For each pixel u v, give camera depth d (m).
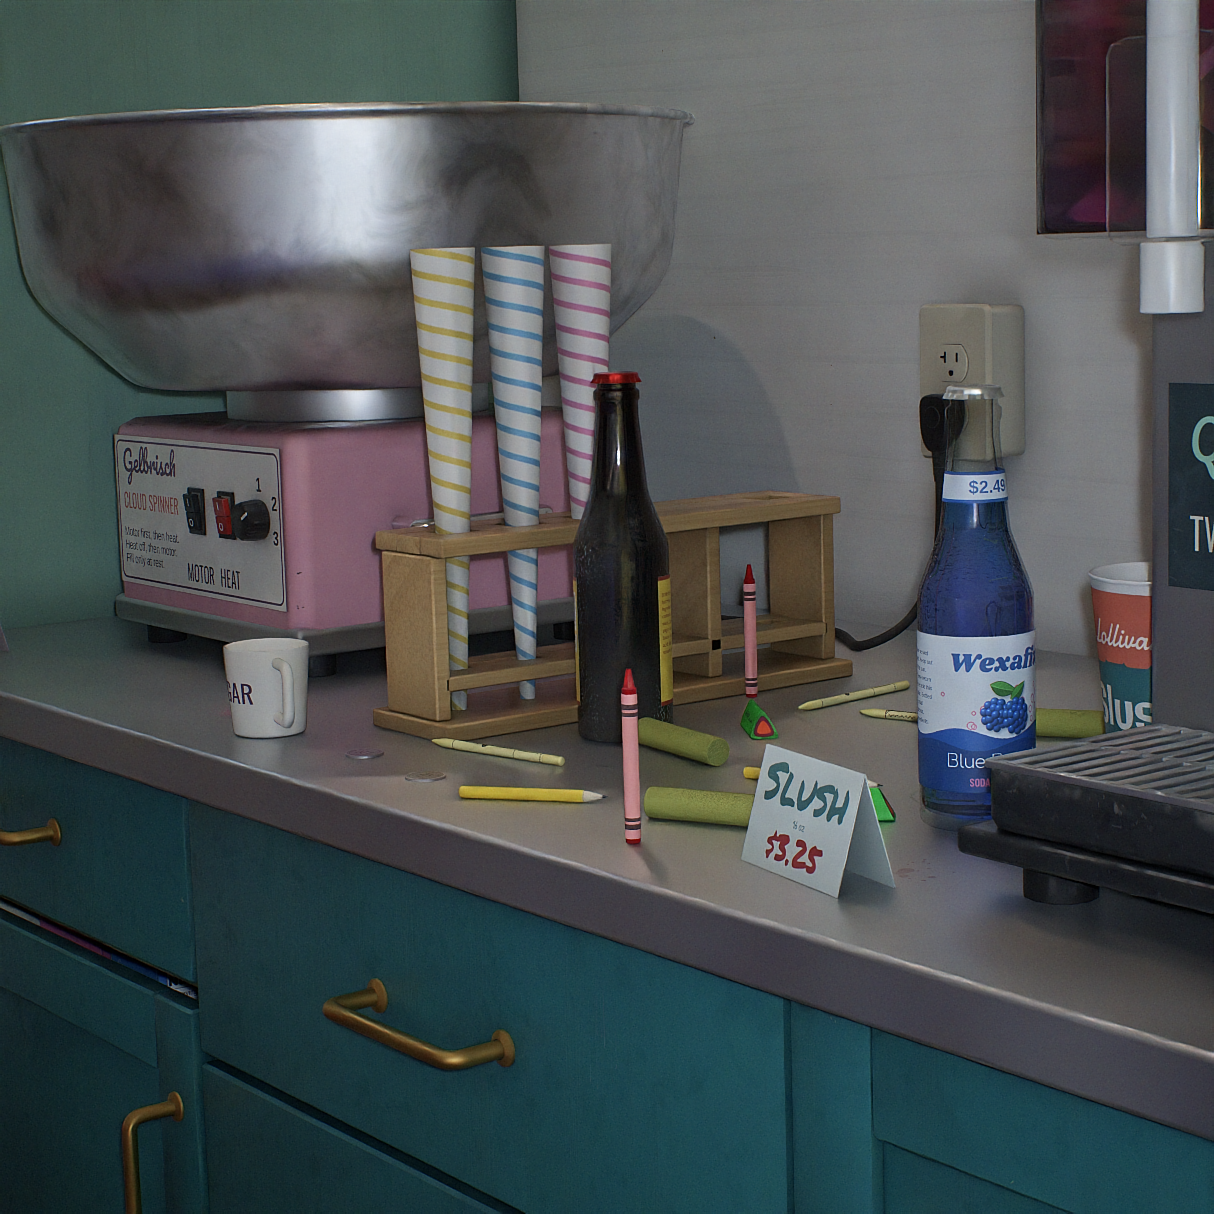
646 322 2.266
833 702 1.655
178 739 1.605
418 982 1.410
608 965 1.259
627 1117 1.259
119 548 2.201
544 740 1.566
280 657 1.589
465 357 1.577
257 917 1.559
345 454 1.810
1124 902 1.142
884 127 1.992
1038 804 1.117
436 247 1.729
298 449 1.791
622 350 2.299
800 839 1.199
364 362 1.788
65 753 1.726
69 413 2.160
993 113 1.895
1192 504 1.195
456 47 2.367
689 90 2.182
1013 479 1.918
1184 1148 0.960
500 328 1.603
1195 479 1.192
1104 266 1.823
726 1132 1.195
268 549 1.821
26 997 1.866
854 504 2.067
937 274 1.961
